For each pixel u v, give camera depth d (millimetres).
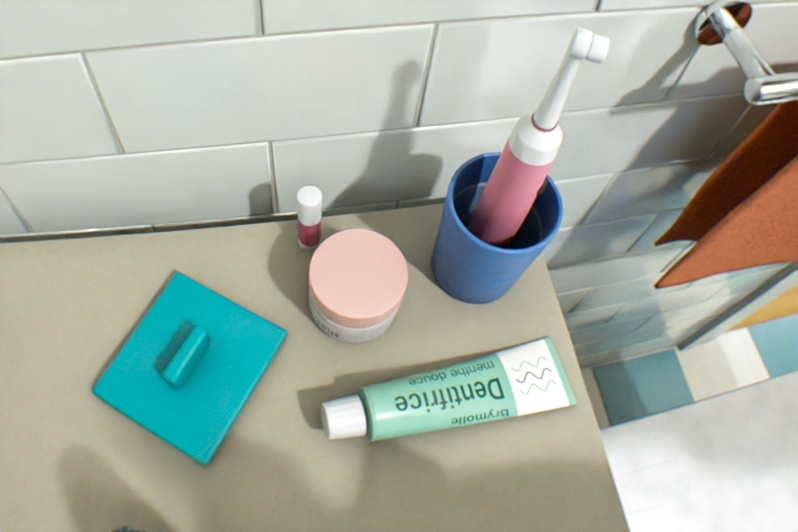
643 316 967
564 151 498
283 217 517
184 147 424
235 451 360
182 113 396
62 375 385
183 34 344
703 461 479
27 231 486
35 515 328
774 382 521
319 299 377
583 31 263
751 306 1020
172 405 368
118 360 385
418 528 333
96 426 365
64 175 432
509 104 436
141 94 377
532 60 402
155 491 342
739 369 1184
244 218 511
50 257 441
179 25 339
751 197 420
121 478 346
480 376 379
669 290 875
